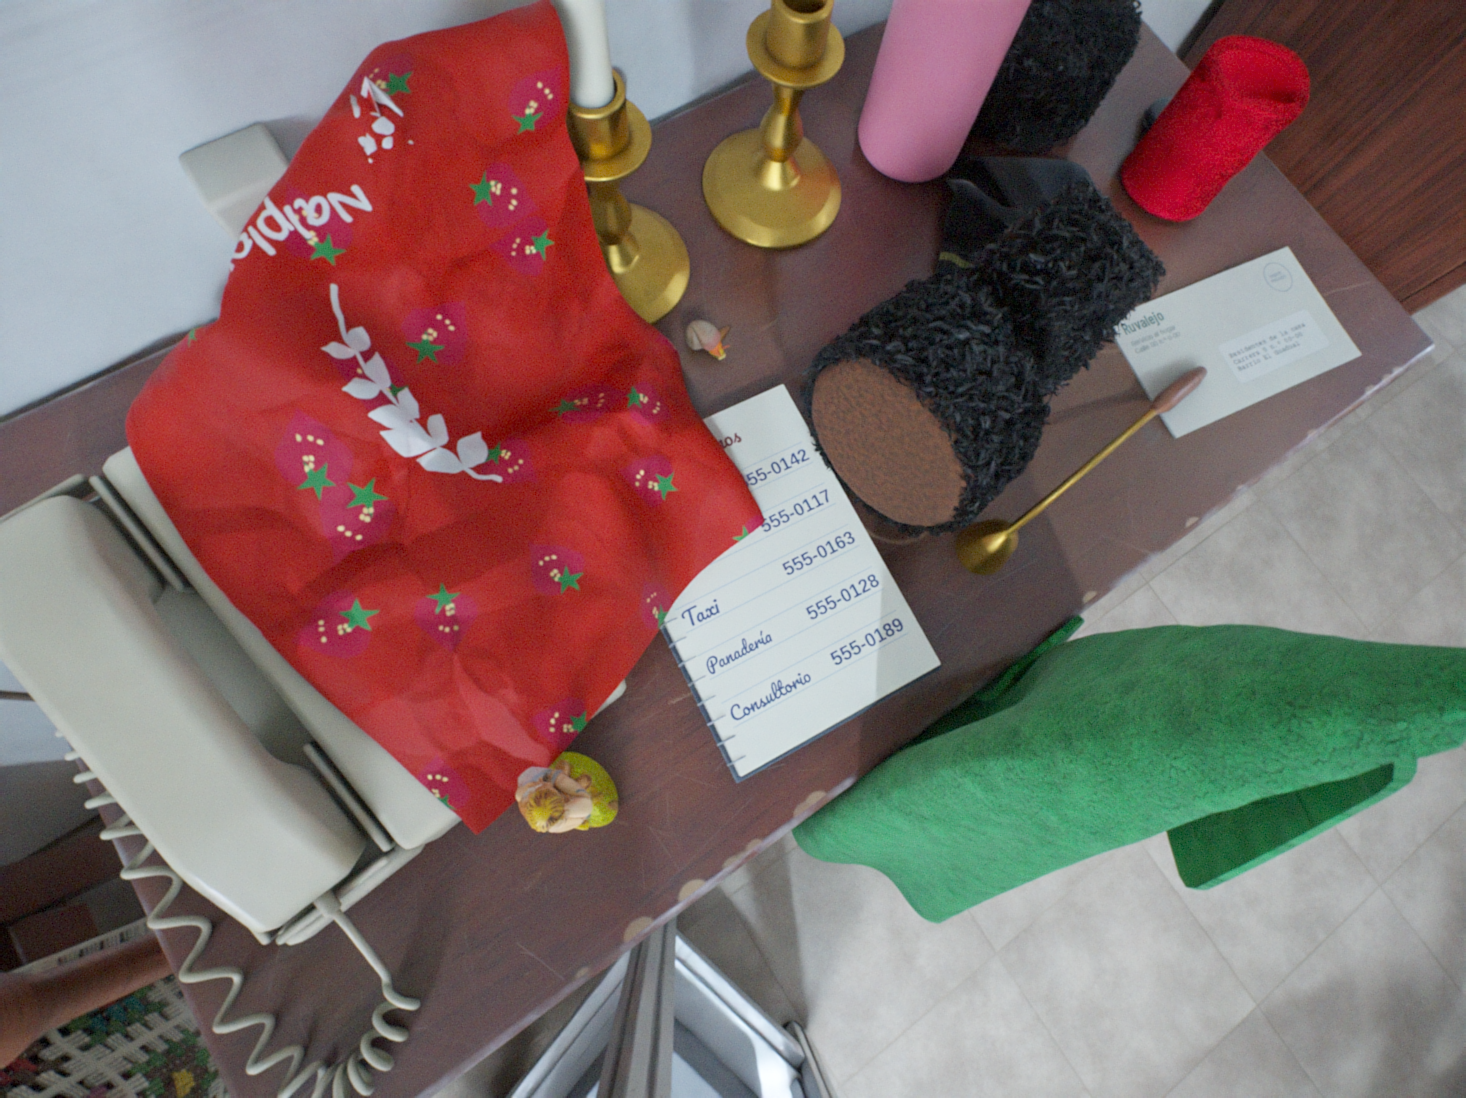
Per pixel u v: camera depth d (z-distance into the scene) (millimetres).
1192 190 449
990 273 341
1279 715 182
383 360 301
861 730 373
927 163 442
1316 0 710
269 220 254
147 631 267
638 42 416
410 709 296
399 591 292
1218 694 201
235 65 309
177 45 291
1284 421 445
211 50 299
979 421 308
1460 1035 1087
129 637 263
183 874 262
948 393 299
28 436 369
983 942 1054
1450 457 1346
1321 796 193
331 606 291
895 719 376
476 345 328
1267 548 1261
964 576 400
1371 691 162
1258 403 447
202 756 264
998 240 330
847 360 317
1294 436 443
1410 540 1293
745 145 441
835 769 367
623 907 341
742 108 465
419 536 296
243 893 270
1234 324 458
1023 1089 1011
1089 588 405
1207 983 1070
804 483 392
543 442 331
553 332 347
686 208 442
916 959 1040
